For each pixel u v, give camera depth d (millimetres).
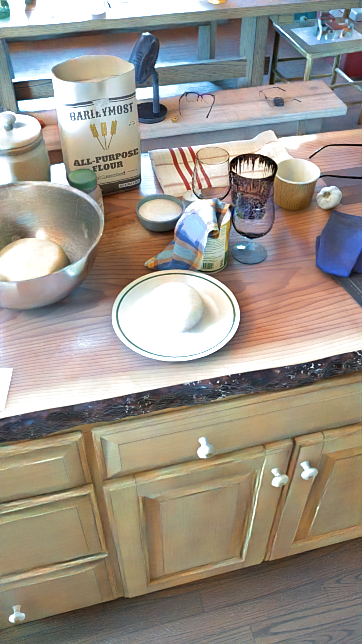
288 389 930
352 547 1611
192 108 2488
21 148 1021
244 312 942
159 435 910
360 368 920
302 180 1171
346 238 1052
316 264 1017
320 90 2616
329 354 880
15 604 1228
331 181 1215
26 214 1010
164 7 2464
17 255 924
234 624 1471
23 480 900
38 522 1005
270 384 887
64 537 1069
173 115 2440
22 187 983
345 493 1259
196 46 4132
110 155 1109
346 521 1379
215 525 1205
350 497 1281
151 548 1223
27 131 1039
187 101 2531
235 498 1138
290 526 1309
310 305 954
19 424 807
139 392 829
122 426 882
